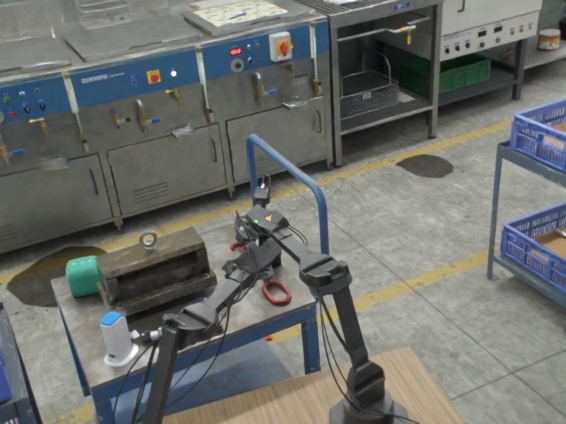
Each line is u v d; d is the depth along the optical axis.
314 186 1.942
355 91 4.639
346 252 3.380
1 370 1.750
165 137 3.587
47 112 3.275
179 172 3.707
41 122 3.258
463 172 4.002
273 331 2.020
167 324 1.610
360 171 4.120
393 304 3.003
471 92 4.657
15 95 3.185
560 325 2.819
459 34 4.316
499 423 2.414
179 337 1.586
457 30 4.283
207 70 3.537
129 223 3.799
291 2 3.909
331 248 3.421
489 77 4.864
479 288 3.058
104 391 1.838
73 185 3.477
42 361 2.877
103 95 3.355
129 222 3.808
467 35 4.347
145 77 3.409
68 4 3.912
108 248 3.591
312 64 3.801
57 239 3.712
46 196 3.441
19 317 3.148
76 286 2.125
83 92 3.308
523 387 2.547
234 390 2.356
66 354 2.900
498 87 4.725
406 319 2.911
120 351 1.870
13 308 3.211
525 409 2.460
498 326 2.836
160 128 3.557
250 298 2.079
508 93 4.969
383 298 3.044
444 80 4.646
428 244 3.386
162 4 4.134
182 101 3.549
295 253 1.797
